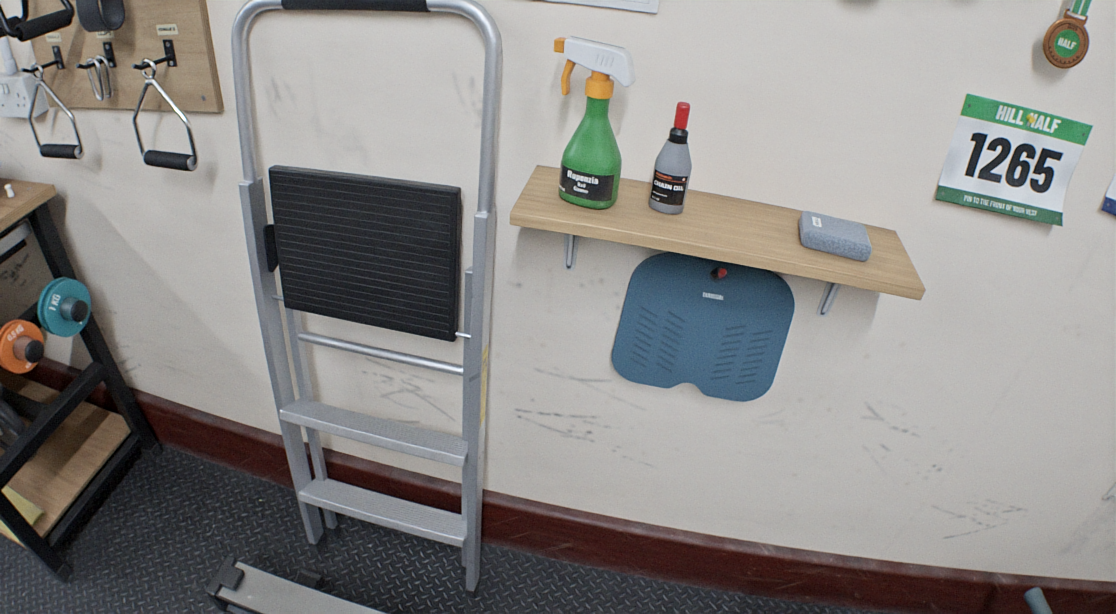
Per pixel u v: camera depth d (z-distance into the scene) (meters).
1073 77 0.566
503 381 1.113
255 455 1.458
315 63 0.814
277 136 0.904
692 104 0.735
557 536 1.336
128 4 0.789
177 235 1.093
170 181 1.013
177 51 0.825
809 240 0.686
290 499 1.485
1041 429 0.885
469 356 1.010
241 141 0.862
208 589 0.993
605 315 0.969
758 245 0.694
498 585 1.340
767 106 0.711
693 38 0.684
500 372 1.101
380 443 1.071
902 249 0.716
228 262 1.102
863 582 1.211
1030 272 0.732
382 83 0.813
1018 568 1.123
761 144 0.742
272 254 0.987
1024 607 1.163
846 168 0.729
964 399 0.892
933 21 0.589
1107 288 0.705
